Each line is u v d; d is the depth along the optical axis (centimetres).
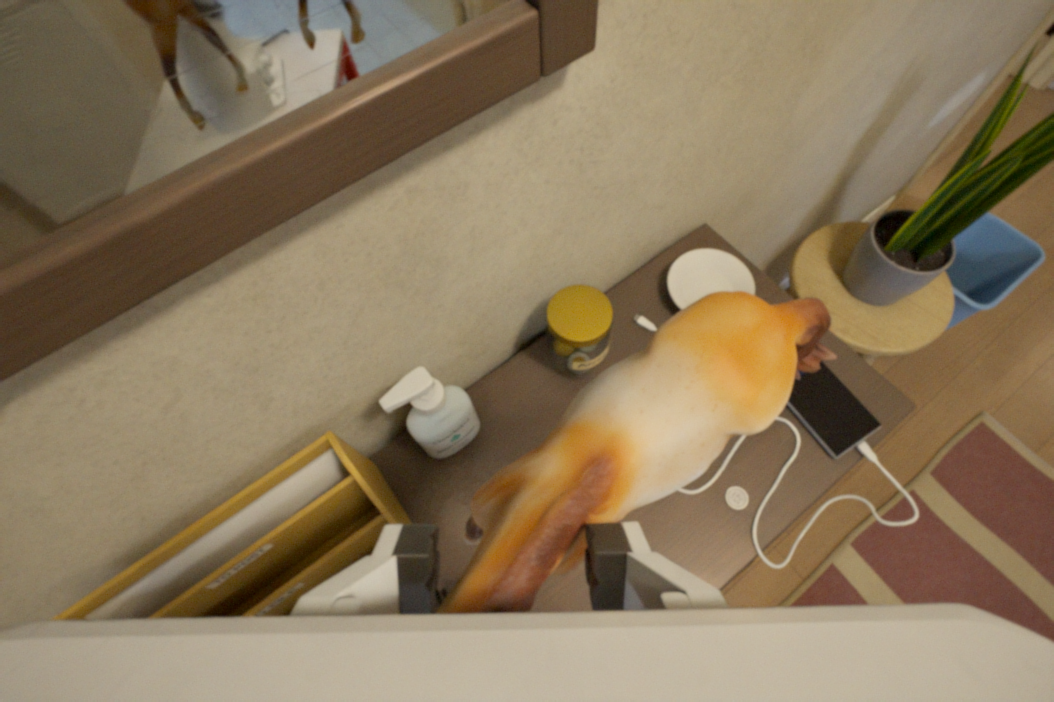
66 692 8.0
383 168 32.9
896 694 8.1
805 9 50.0
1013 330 149.6
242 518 47.2
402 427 62.7
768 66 53.6
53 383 29.4
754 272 68.0
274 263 33.0
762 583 124.6
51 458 33.2
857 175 112.7
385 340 47.0
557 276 59.0
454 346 56.0
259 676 8.3
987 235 132.8
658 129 49.5
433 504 57.2
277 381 41.7
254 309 34.7
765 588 124.1
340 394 48.9
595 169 47.9
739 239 92.6
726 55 47.4
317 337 40.9
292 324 38.1
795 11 49.1
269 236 31.3
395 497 57.2
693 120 52.3
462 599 13.0
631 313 66.2
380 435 60.5
